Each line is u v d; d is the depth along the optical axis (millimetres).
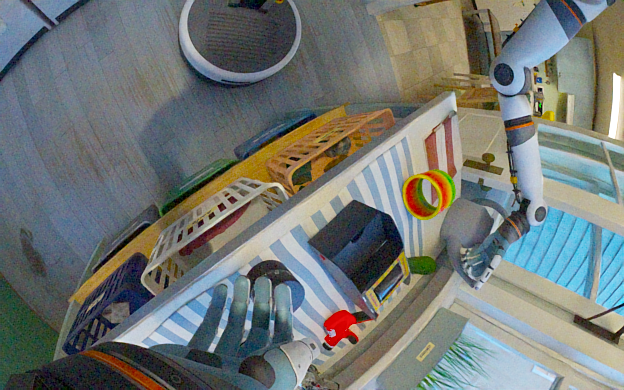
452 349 372
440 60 1854
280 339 148
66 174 604
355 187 336
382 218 292
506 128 349
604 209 256
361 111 719
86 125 619
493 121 915
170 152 901
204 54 649
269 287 174
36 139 449
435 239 586
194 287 238
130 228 718
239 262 265
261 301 172
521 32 213
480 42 2103
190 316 241
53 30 312
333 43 1184
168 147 889
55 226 596
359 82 1375
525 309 357
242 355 130
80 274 713
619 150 310
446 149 474
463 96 1485
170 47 740
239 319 158
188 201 577
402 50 1514
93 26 463
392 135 359
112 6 476
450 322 412
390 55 1458
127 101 712
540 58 210
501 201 668
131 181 823
